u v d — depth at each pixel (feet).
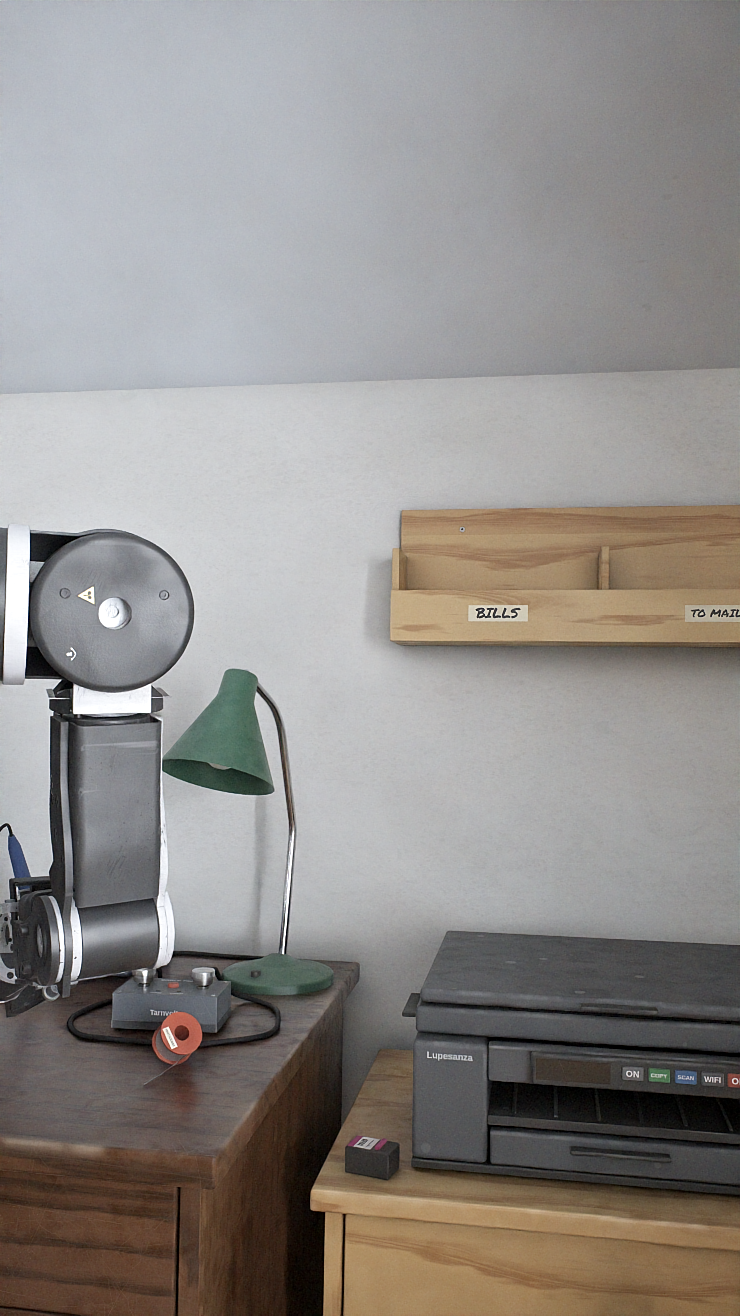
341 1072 4.928
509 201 4.583
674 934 4.869
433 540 5.096
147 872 2.287
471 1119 3.645
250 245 4.860
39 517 5.494
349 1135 3.959
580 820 4.965
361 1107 4.238
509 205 4.595
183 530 5.362
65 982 2.252
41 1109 3.141
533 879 4.986
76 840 2.211
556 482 5.067
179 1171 2.844
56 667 2.134
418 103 4.368
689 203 4.495
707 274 4.685
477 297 4.888
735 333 4.847
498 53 4.208
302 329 5.105
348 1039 5.089
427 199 4.622
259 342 5.179
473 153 4.471
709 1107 3.751
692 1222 3.326
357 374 5.228
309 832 5.174
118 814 2.243
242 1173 3.312
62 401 5.507
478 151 4.463
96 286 5.091
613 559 4.952
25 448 5.527
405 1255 3.506
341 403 5.261
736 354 4.913
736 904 4.832
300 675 5.222
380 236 4.756
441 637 4.742
